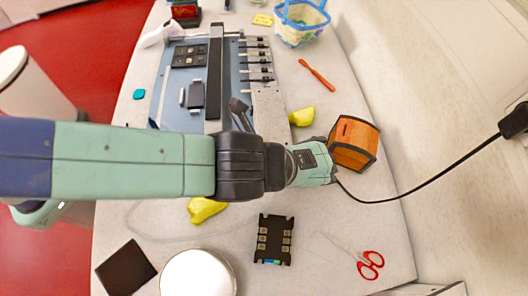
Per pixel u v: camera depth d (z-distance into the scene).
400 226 0.513
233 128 0.574
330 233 0.497
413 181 0.499
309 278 0.446
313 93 0.688
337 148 0.520
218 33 0.658
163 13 0.850
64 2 1.983
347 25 0.758
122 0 2.205
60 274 0.916
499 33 0.199
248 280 0.436
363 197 0.544
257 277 0.440
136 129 0.177
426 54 0.420
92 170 0.145
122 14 2.051
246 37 0.730
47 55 1.714
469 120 0.332
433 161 0.432
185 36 0.703
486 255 0.282
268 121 0.499
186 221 0.483
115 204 0.479
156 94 0.606
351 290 0.436
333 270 0.457
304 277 0.447
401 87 0.523
